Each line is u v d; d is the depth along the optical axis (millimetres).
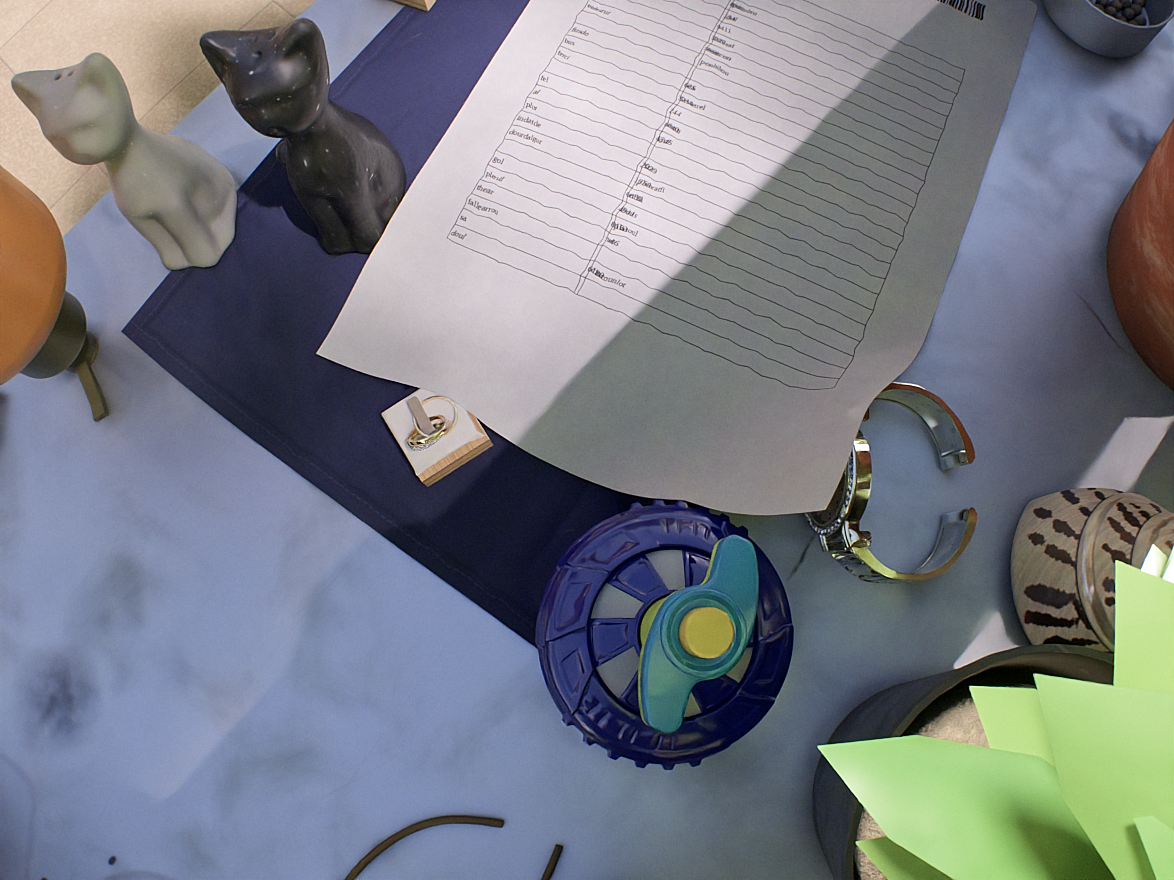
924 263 343
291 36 238
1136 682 90
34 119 1314
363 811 299
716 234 345
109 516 322
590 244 343
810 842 296
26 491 325
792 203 348
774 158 352
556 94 359
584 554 288
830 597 316
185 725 305
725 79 361
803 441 304
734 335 335
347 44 369
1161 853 74
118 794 299
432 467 313
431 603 316
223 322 339
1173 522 275
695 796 300
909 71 364
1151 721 76
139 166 285
